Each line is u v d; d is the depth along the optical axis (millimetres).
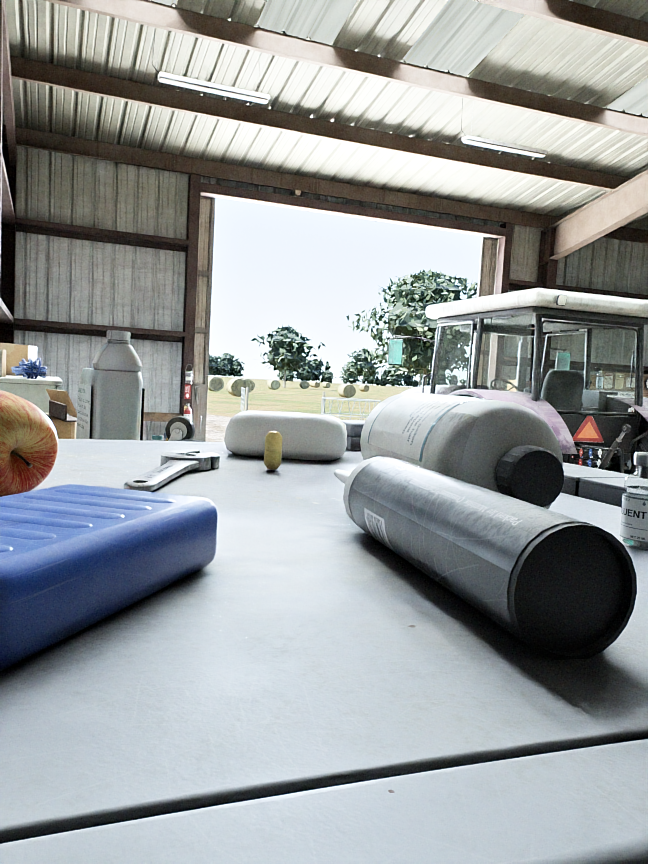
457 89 9216
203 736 194
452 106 9913
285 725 202
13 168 10420
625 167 11786
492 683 239
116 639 259
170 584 322
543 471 439
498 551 273
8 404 489
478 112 10069
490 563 275
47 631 237
